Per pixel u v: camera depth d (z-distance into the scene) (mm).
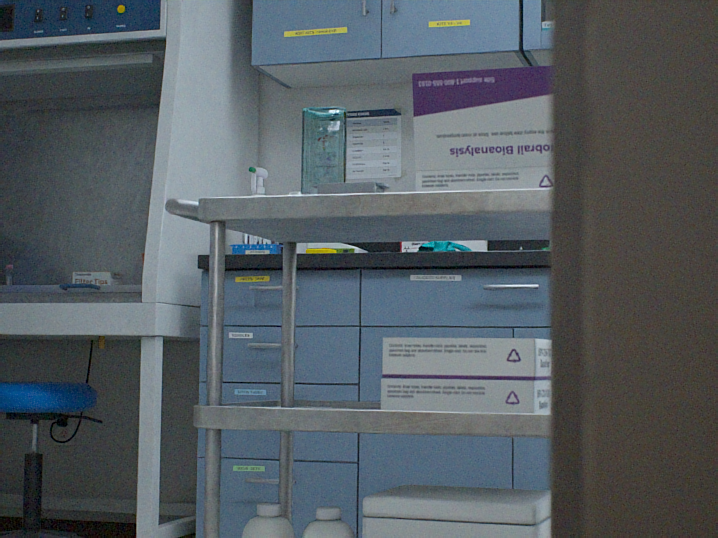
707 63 340
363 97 4023
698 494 332
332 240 2311
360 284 3326
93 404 3714
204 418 1977
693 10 342
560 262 394
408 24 3663
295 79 3964
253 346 3344
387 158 3984
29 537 3635
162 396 4142
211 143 3731
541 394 1924
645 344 339
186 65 3566
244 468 3371
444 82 1963
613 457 339
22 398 3558
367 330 3304
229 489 3379
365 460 3279
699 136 339
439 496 1951
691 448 334
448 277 3253
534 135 1929
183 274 3535
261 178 3729
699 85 340
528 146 1933
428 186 1985
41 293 3487
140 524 3356
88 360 4227
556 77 399
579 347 390
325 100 4058
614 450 339
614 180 345
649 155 342
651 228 341
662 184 341
